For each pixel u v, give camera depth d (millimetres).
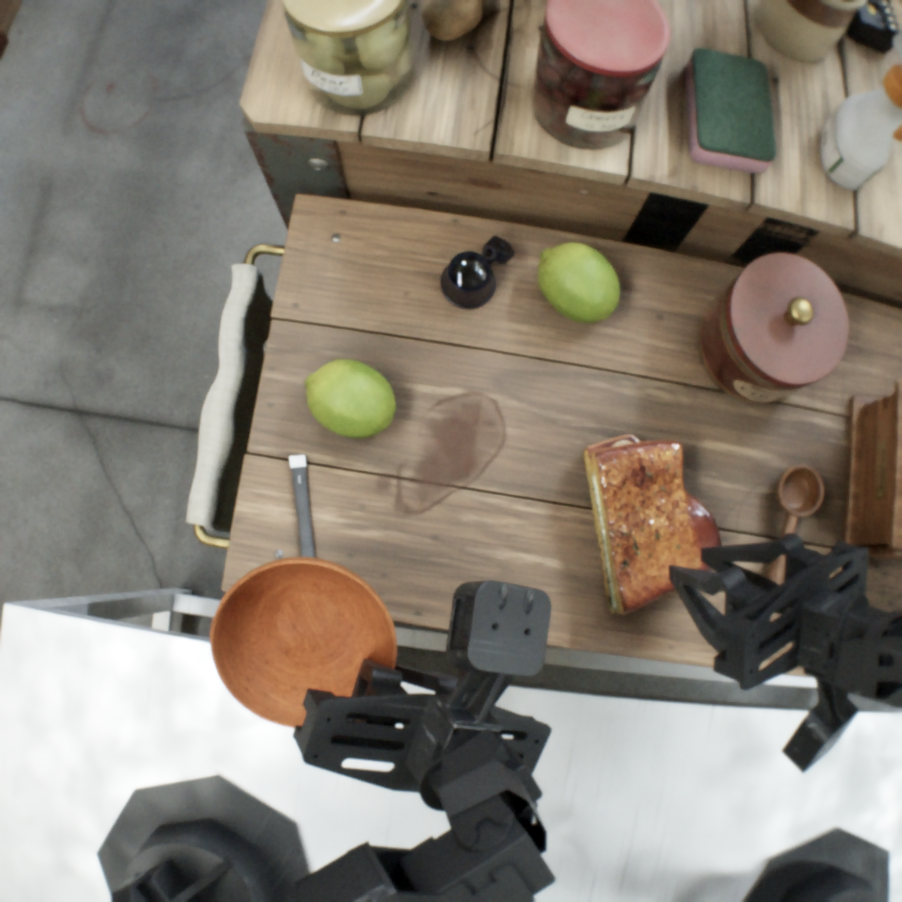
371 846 415
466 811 429
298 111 682
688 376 725
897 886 765
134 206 1593
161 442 1547
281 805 823
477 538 724
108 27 1639
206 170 1590
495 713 525
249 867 765
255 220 1574
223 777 829
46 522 1547
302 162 753
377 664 579
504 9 680
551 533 720
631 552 668
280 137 707
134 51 1628
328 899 394
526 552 720
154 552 1530
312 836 818
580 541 718
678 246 791
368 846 416
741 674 508
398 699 502
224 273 1568
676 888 789
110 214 1594
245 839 812
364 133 676
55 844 832
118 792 834
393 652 590
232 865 740
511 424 730
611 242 739
